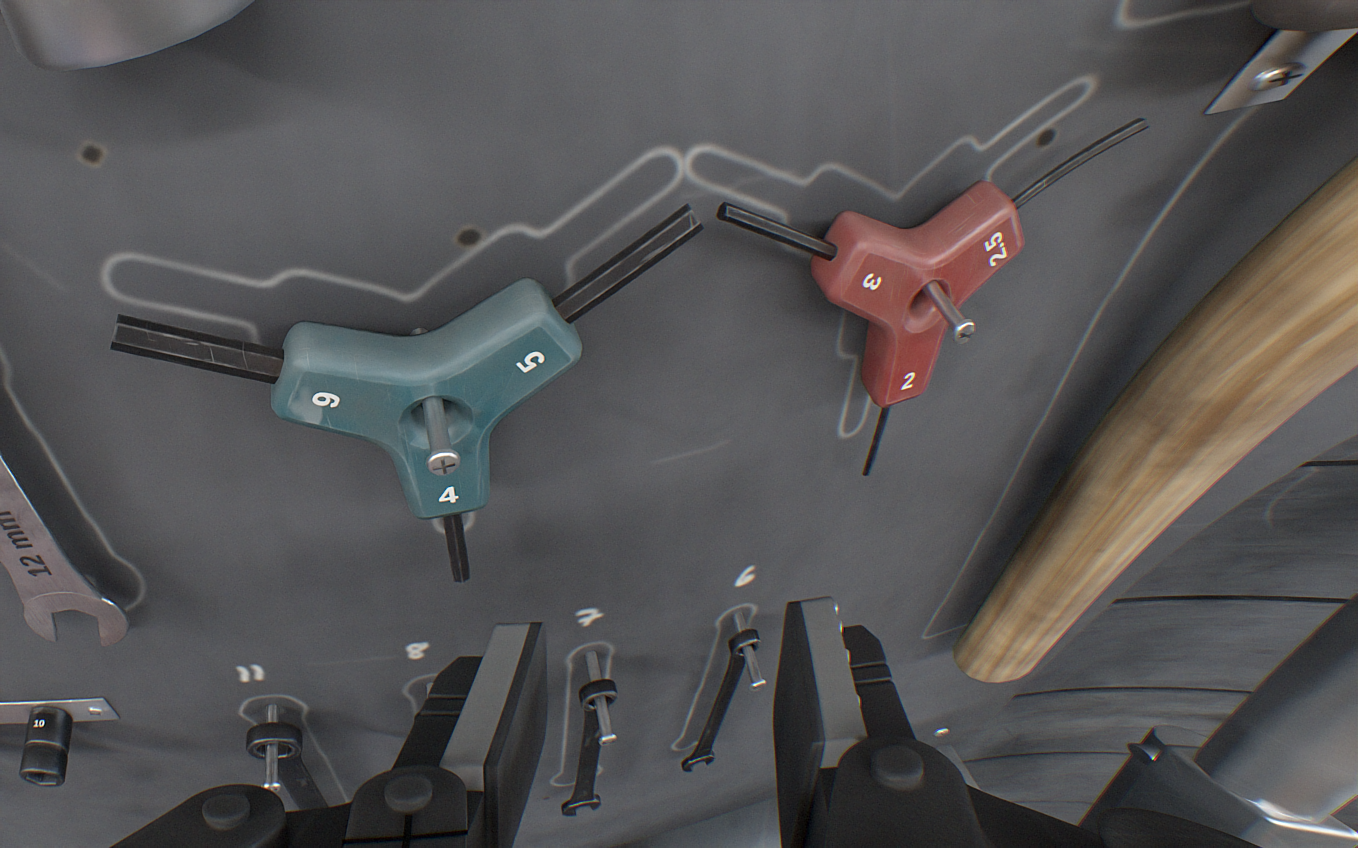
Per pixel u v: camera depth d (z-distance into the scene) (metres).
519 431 0.217
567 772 0.346
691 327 0.196
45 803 0.372
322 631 0.271
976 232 0.151
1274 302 0.159
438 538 0.242
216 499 0.234
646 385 0.207
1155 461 0.188
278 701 0.299
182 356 0.182
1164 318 0.189
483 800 0.090
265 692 0.295
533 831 0.395
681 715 0.318
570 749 0.330
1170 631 0.336
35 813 0.382
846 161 0.167
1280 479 0.260
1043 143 0.158
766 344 0.199
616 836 0.415
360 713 0.304
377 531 0.241
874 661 0.087
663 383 0.207
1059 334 0.194
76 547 0.249
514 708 0.100
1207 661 0.352
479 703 0.103
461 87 0.165
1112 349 0.197
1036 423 0.217
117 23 0.119
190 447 0.223
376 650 0.278
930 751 0.064
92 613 0.245
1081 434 0.220
